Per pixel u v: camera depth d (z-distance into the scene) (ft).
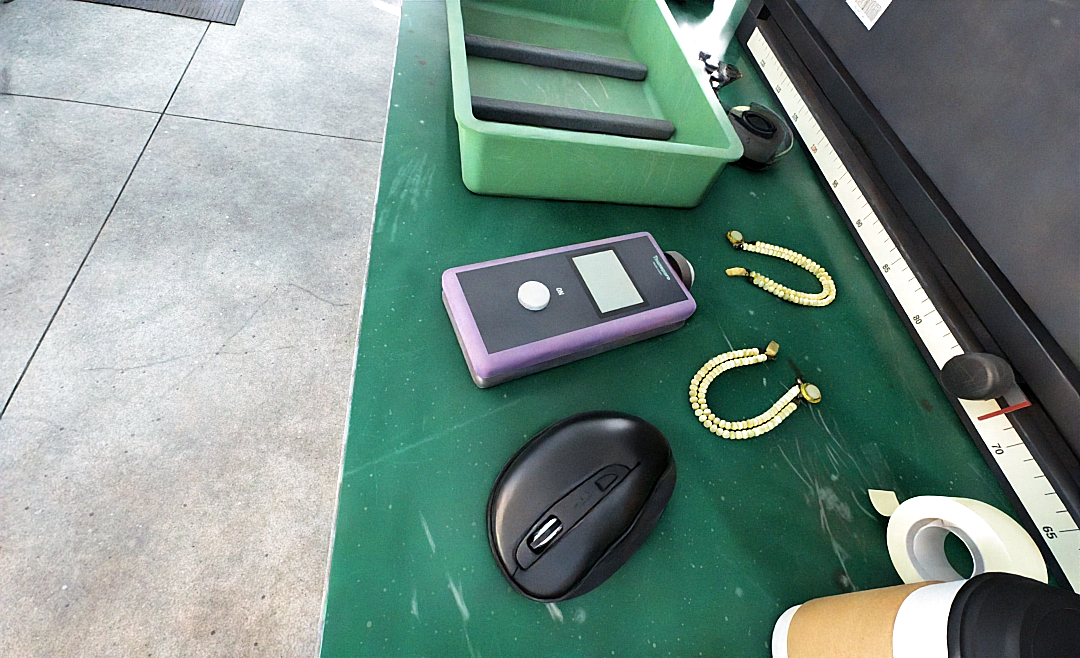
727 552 0.704
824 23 1.392
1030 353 0.853
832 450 0.850
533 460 0.619
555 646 0.587
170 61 4.470
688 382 0.854
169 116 4.112
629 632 0.615
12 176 3.454
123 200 3.568
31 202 3.383
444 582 0.596
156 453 2.737
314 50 5.088
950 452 0.914
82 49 4.282
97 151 3.744
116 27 4.536
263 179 3.994
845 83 1.262
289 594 2.532
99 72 4.185
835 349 0.991
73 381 2.837
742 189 1.227
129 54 4.389
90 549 2.442
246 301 3.371
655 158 0.954
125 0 4.756
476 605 0.591
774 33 1.609
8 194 3.373
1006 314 0.890
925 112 1.092
